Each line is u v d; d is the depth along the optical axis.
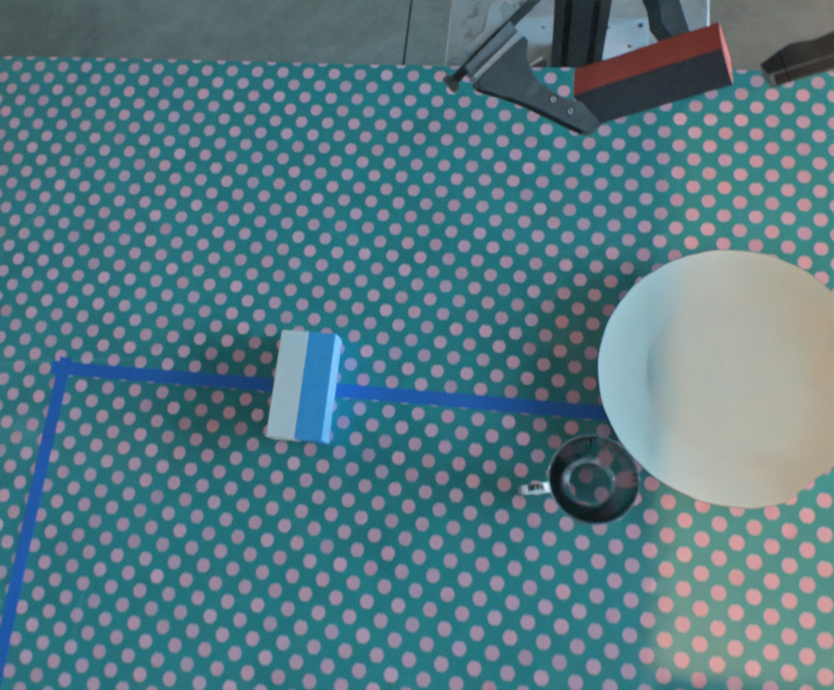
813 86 0.733
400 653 0.658
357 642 0.665
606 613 0.645
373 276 0.744
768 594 0.633
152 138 0.813
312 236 0.763
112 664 0.687
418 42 1.727
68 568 0.713
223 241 0.774
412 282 0.738
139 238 0.786
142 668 0.682
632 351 0.685
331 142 0.785
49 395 0.757
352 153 0.779
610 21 1.139
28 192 0.816
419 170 0.765
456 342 0.717
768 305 0.682
